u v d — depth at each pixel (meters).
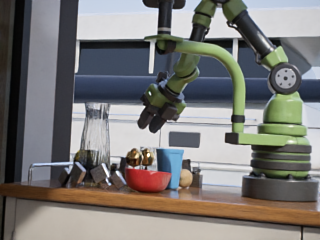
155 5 1.297
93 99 6.022
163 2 1.239
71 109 2.079
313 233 1.234
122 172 1.743
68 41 2.048
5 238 1.497
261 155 1.441
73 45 2.079
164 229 1.350
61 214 1.445
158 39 1.234
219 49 1.306
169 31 1.241
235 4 1.486
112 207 1.408
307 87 5.257
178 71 1.495
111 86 5.900
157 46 1.268
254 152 1.469
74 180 1.485
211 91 5.553
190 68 1.490
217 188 1.676
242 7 1.487
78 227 1.427
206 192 1.529
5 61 2.056
